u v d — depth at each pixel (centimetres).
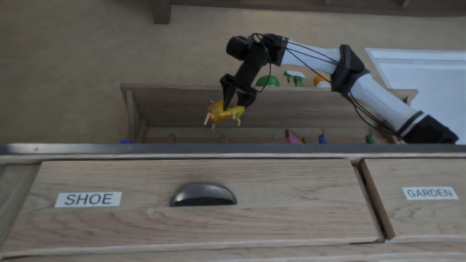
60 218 38.5
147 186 42.5
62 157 44.4
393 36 183.9
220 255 39.0
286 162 47.2
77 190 41.2
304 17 190.3
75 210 39.4
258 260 39.2
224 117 77.8
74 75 136.9
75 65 141.6
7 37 151.1
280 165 46.7
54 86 131.2
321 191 44.3
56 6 174.7
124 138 115.6
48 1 177.4
